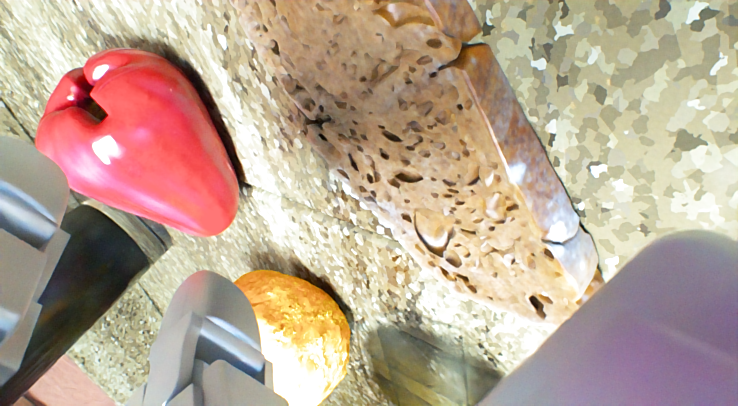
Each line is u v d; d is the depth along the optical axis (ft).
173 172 0.723
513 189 0.495
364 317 0.980
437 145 0.525
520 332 0.731
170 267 1.461
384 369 1.080
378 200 0.618
